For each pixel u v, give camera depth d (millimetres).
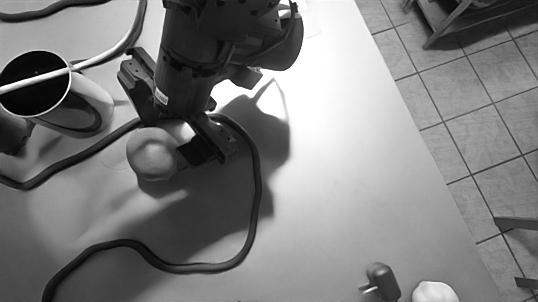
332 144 398
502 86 1590
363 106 411
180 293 353
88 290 353
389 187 385
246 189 383
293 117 406
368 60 427
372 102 412
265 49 248
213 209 376
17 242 365
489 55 1633
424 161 393
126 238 367
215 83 306
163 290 354
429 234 372
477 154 1503
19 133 378
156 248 365
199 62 244
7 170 385
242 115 406
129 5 444
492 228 1418
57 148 393
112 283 355
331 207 378
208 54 240
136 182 383
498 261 1384
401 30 1664
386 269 329
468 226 1419
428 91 1582
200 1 183
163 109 294
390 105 411
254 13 193
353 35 436
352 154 395
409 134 402
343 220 375
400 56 1628
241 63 265
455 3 1573
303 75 421
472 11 1541
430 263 364
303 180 386
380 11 1692
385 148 397
